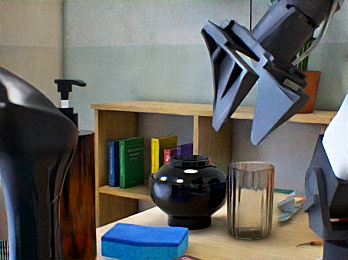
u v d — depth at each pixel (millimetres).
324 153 467
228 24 607
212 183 753
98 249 685
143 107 2095
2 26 2390
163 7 2372
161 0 2375
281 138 2111
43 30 2605
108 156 2285
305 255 666
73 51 2691
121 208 2424
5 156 372
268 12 590
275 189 2068
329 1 565
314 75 1833
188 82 2338
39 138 377
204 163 773
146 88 2463
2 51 2402
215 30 596
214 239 731
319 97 2025
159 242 637
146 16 2427
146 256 637
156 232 673
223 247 698
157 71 2421
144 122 2470
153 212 867
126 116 2410
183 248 664
